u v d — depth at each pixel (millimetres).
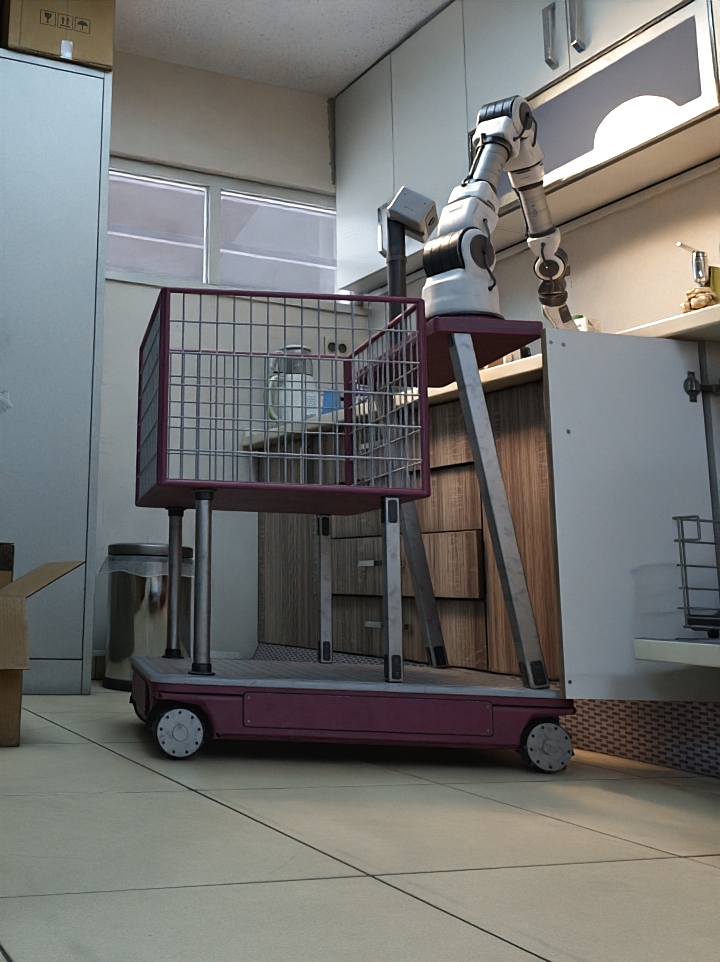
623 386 1903
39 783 1521
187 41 3681
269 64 3815
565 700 1793
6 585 2197
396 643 1821
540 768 1798
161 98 3777
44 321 2975
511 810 1462
